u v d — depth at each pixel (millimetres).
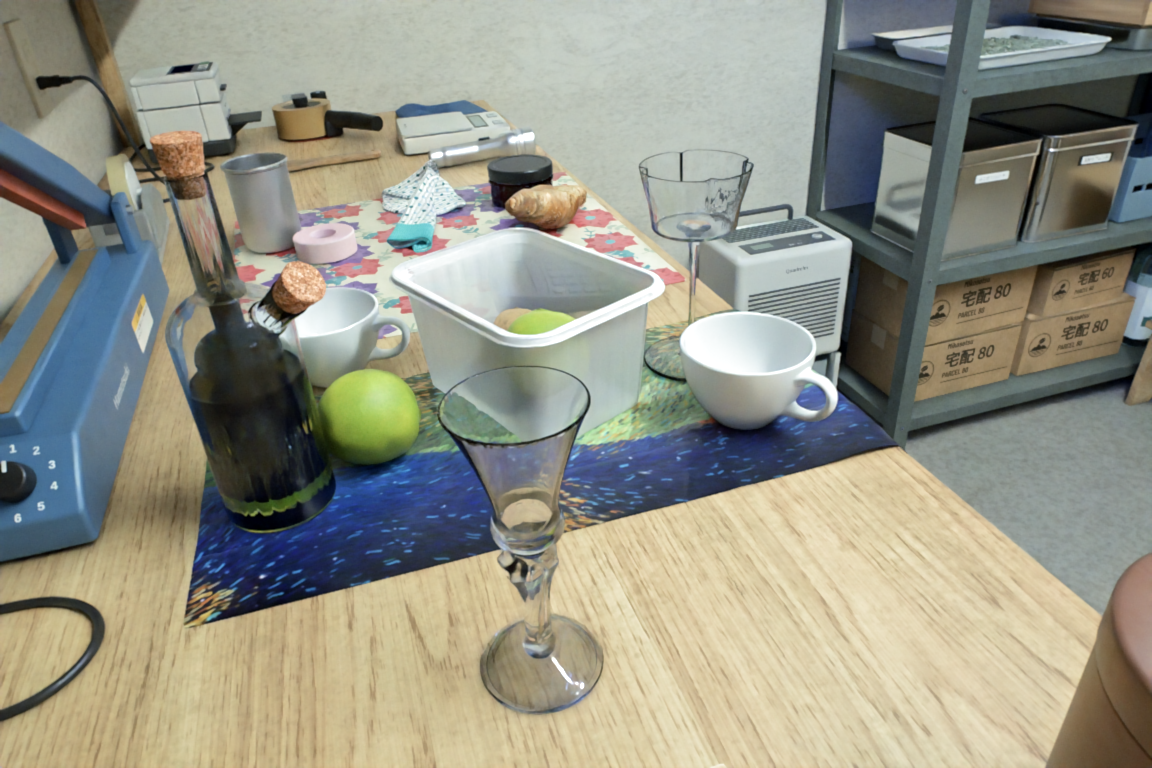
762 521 501
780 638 422
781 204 2048
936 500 508
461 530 509
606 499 527
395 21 1583
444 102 1683
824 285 1882
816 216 2045
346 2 1542
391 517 523
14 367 563
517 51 1679
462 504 531
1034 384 2007
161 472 585
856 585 450
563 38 1694
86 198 717
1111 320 2045
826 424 580
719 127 1897
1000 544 471
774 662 409
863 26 1885
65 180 671
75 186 694
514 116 1740
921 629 421
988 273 1761
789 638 421
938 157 1590
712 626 431
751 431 583
